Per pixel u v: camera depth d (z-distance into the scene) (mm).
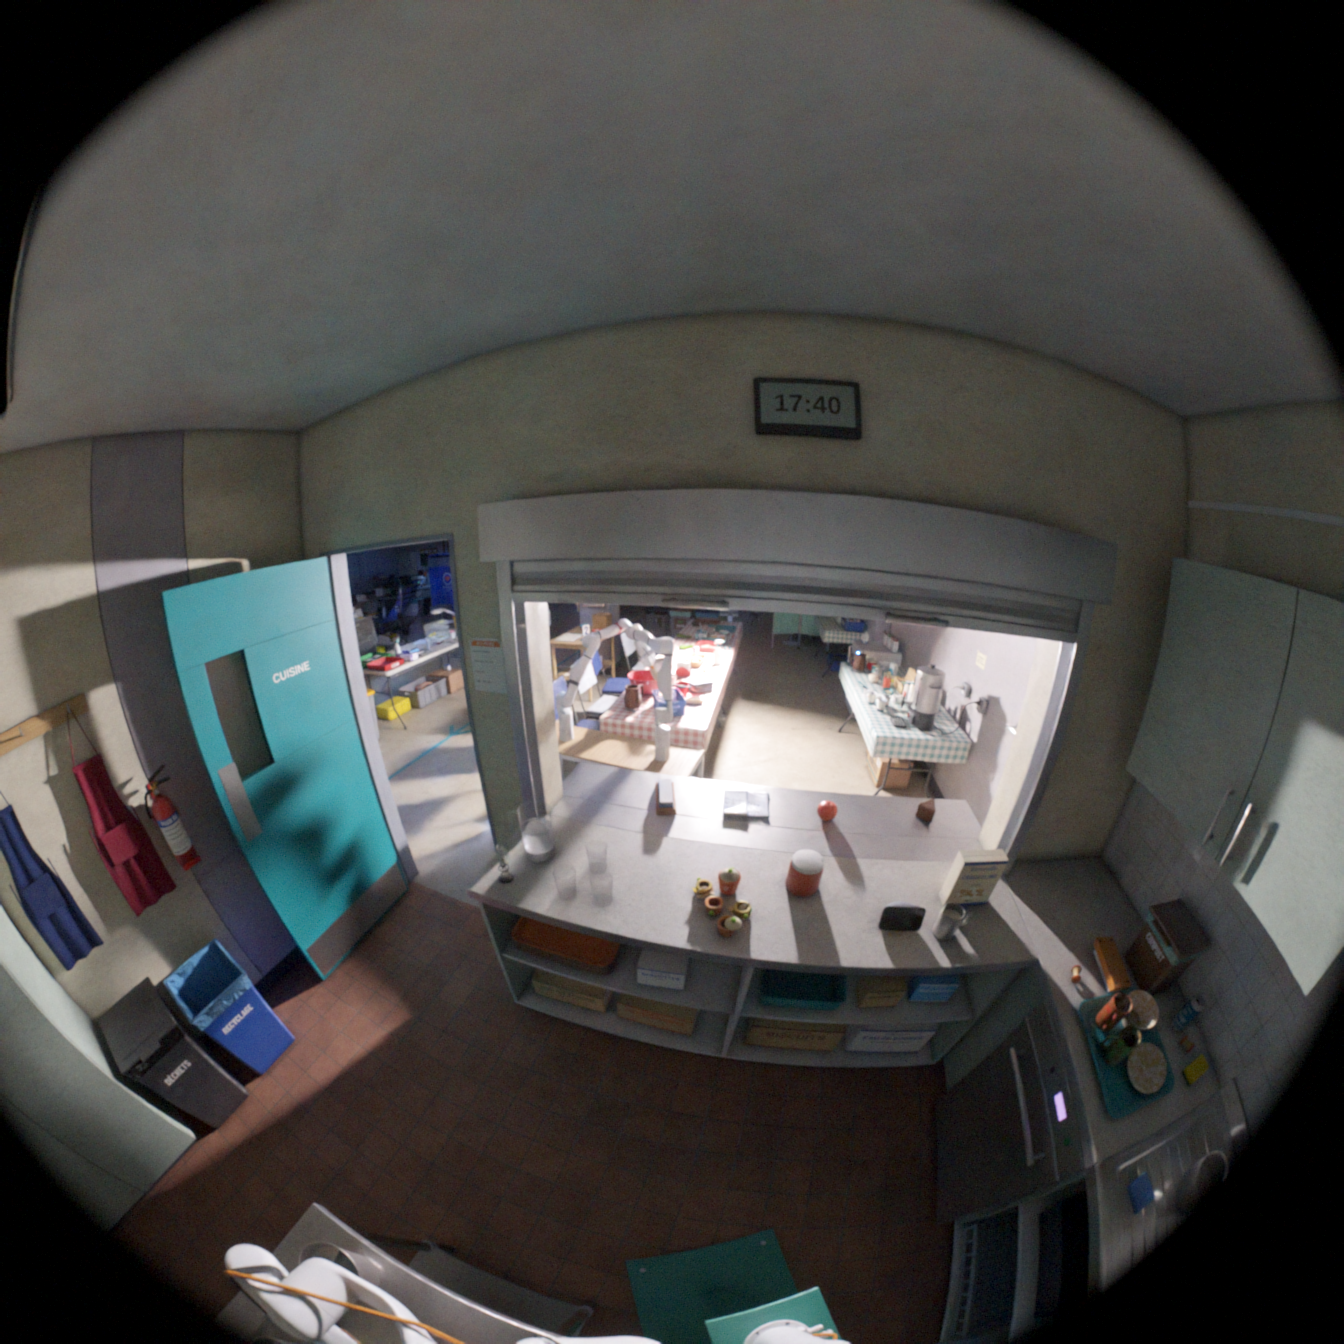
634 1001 1510
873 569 1052
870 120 201
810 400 990
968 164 207
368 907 1992
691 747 2972
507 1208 721
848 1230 535
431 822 3052
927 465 970
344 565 1866
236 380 825
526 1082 1291
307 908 1580
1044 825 1131
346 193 316
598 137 322
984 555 860
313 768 1710
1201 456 466
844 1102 1098
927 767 3421
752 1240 585
